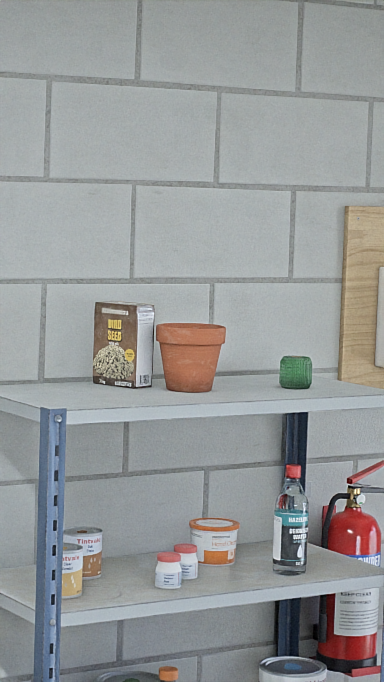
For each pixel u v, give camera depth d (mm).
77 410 3409
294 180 4153
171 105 3948
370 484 4371
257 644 4233
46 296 3825
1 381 3786
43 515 3402
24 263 3785
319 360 4247
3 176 3739
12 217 3758
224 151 4037
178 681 4117
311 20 4133
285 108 4118
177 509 4065
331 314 4253
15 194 3757
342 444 4310
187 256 4011
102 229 3881
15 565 3848
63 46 3784
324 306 4238
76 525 3922
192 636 4124
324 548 4122
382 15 4246
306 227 4186
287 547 3811
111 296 3913
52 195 3805
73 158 3824
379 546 4200
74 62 3803
